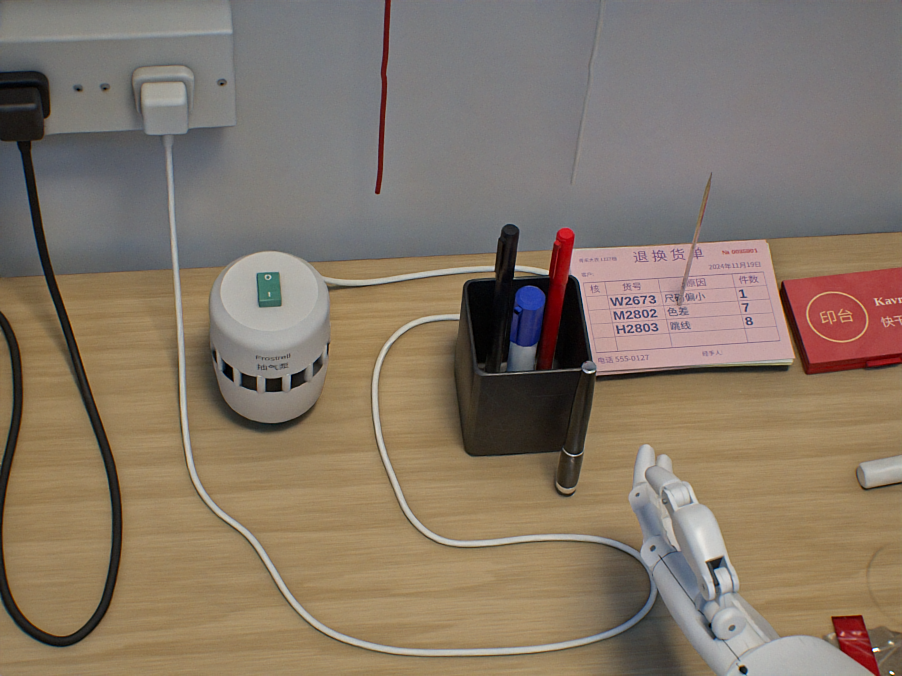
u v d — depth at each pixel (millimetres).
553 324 1339
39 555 1321
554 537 1345
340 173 1422
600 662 1301
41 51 1248
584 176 1453
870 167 1479
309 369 1324
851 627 1323
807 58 1378
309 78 1342
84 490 1349
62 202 1416
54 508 1341
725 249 1470
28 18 1248
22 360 1403
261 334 1287
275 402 1338
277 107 1361
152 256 1474
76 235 1446
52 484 1350
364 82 1350
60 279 1442
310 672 1286
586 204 1478
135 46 1253
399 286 1455
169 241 1462
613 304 1437
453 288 1457
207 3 1263
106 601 1299
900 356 1434
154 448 1370
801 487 1382
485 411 1335
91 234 1447
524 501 1364
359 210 1457
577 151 1384
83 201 1417
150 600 1308
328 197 1442
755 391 1423
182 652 1289
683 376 1426
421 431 1389
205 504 1349
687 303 1441
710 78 1383
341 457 1374
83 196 1413
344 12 1297
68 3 1257
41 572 1314
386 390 1406
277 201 1439
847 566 1350
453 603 1319
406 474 1370
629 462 1385
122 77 1273
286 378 1316
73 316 1425
